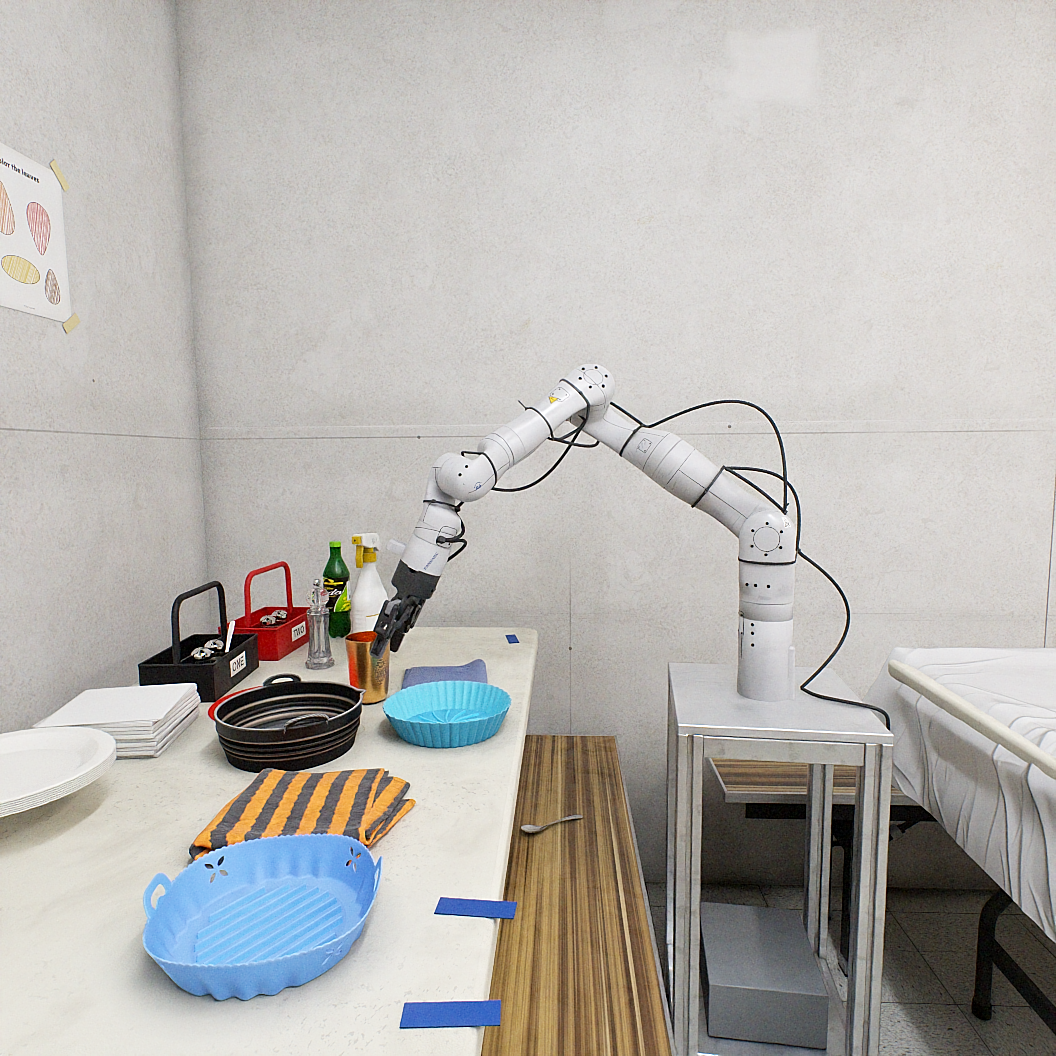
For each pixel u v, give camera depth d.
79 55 1.391
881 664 1.819
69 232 1.362
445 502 1.201
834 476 1.775
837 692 1.255
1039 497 1.756
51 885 0.697
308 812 0.800
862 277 1.722
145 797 0.878
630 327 1.762
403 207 1.759
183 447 1.767
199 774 0.941
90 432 1.420
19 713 1.232
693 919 1.140
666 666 1.847
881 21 1.661
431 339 1.789
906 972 1.571
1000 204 1.689
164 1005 0.542
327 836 0.713
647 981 0.964
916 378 1.741
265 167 1.765
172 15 1.724
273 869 0.703
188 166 1.774
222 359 1.821
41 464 1.286
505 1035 0.876
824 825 1.395
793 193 1.710
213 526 1.868
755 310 1.743
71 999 0.549
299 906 0.658
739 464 1.784
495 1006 0.536
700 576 1.818
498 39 1.707
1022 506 1.760
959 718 1.175
